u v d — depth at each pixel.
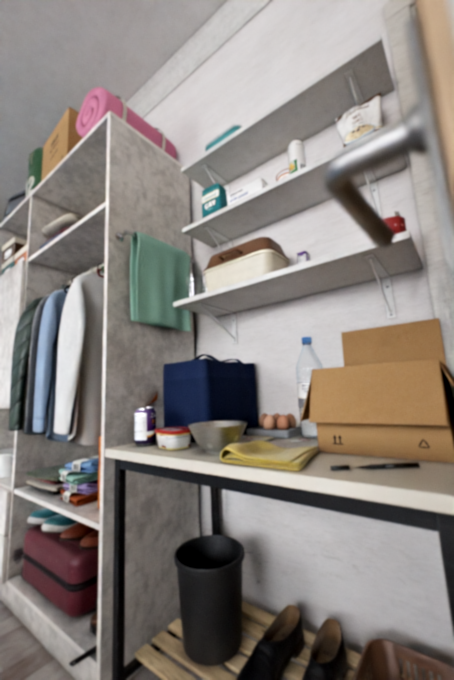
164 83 1.781
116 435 1.067
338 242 1.084
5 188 2.654
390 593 0.884
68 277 1.801
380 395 0.657
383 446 0.664
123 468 0.912
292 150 1.040
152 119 1.879
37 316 1.443
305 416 0.804
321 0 1.228
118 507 0.904
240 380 1.098
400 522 0.475
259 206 1.140
